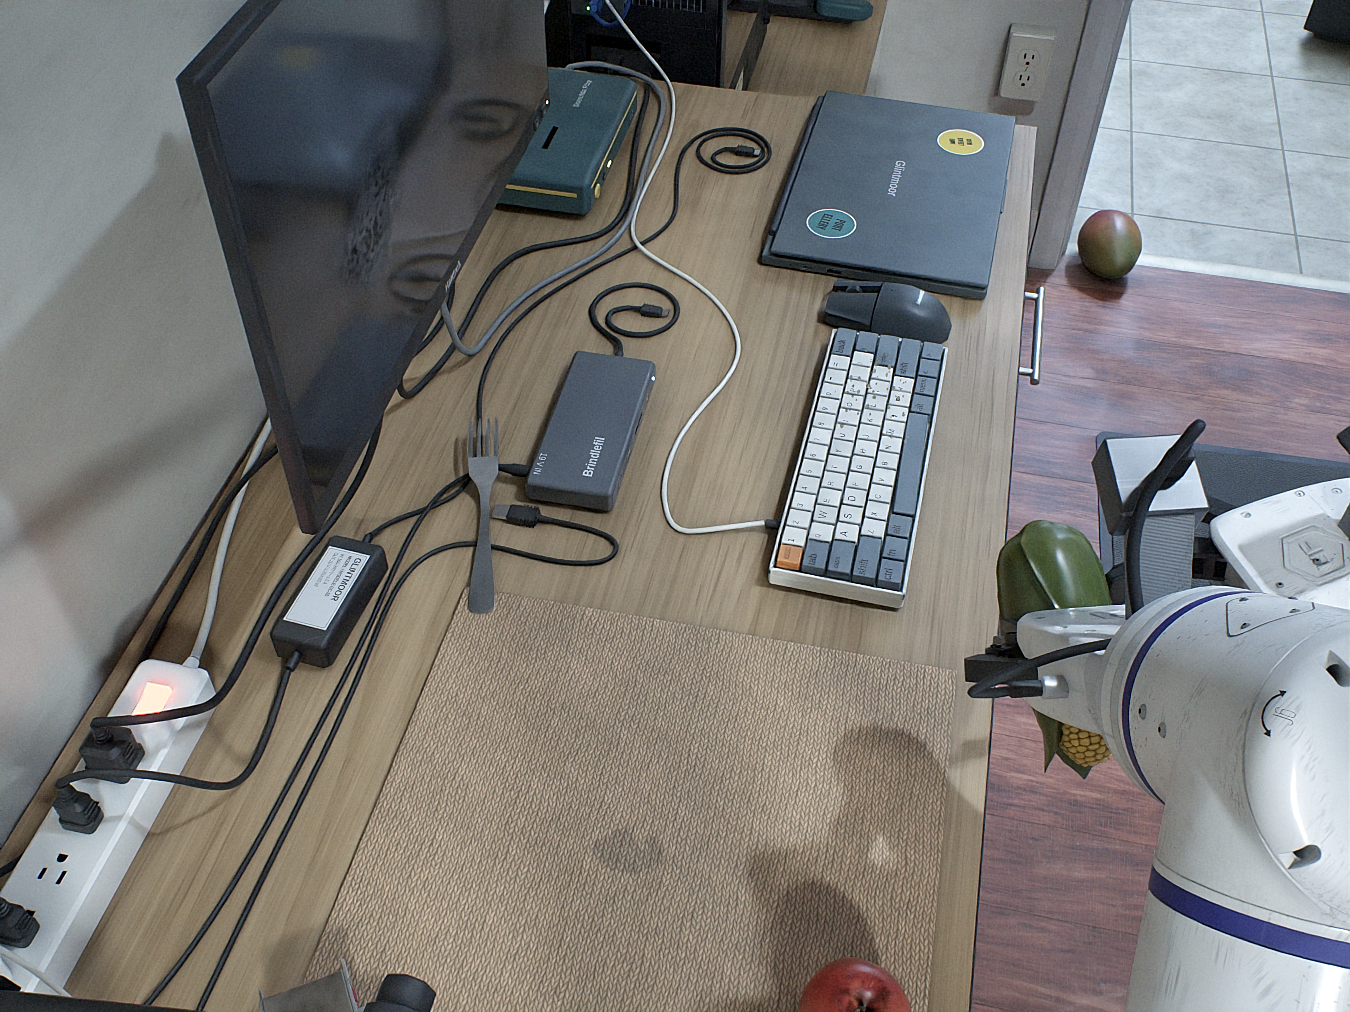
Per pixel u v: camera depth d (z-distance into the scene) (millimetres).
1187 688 511
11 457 858
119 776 827
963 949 849
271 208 744
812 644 1010
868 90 2349
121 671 987
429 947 842
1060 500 2141
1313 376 2349
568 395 1158
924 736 951
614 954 840
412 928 850
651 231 1360
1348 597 760
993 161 1416
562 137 1387
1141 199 2707
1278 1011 458
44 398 881
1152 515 636
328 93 789
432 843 890
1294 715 444
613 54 1740
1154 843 1732
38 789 948
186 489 1082
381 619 1017
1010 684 649
